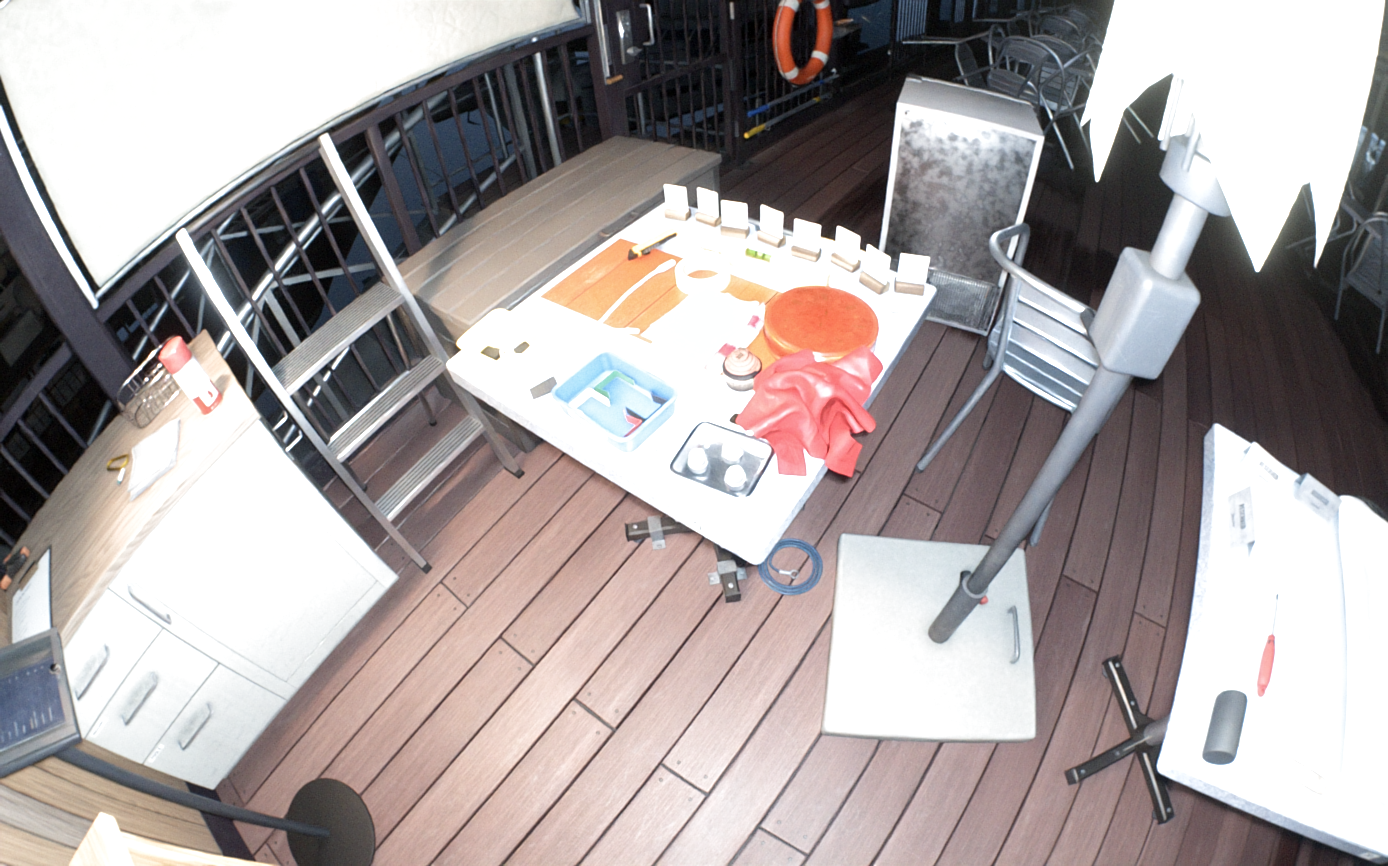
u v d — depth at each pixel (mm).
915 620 1331
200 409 871
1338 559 603
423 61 1364
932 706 1188
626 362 919
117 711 695
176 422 864
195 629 886
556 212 1694
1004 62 4900
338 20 1060
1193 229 419
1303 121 206
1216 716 486
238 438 878
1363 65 156
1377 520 580
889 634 1314
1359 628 483
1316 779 376
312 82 1108
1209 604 615
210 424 872
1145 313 496
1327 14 135
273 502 1014
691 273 1142
